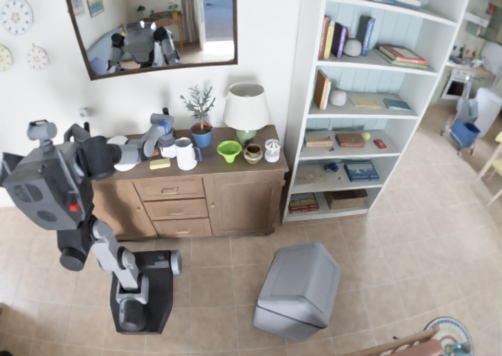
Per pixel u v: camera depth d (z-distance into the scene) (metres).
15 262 1.904
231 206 1.768
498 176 2.629
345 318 1.659
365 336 1.551
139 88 1.523
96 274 1.899
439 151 2.962
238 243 2.127
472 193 2.436
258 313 1.311
